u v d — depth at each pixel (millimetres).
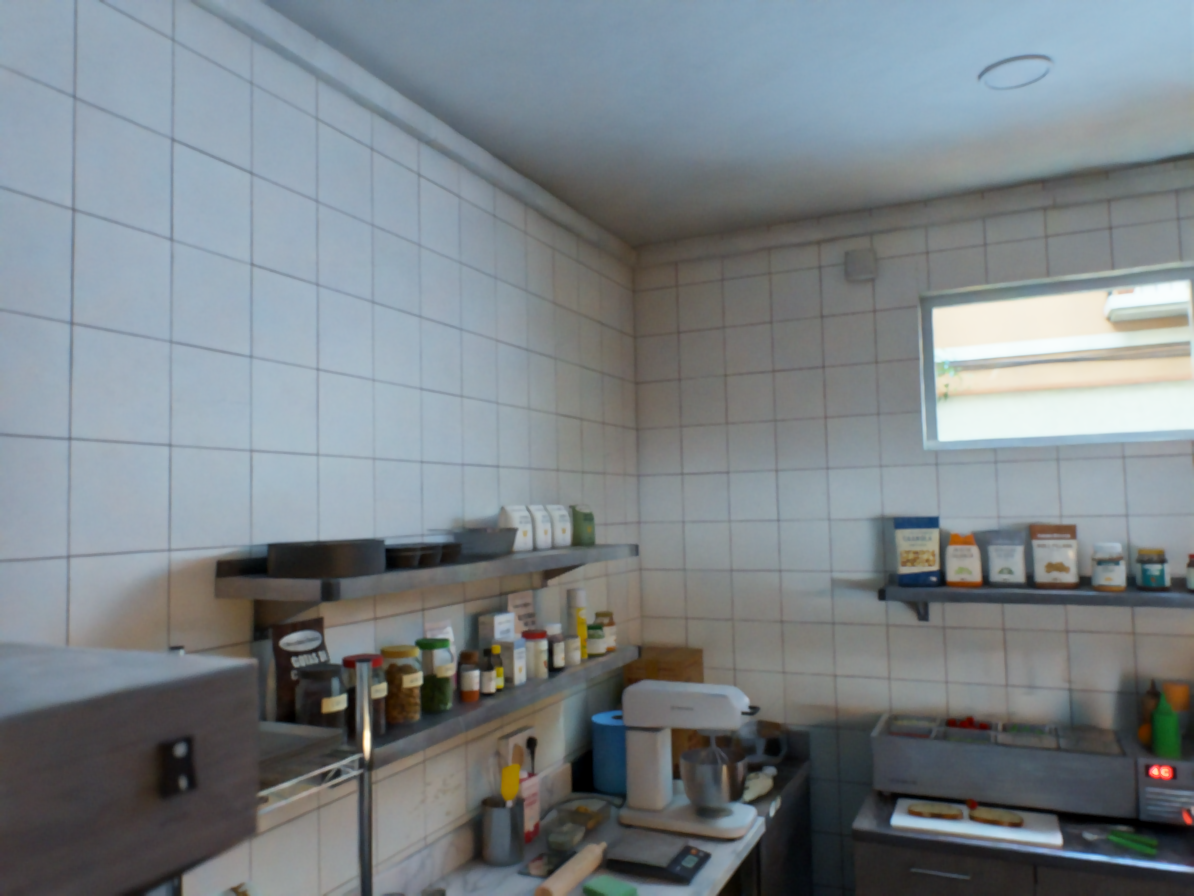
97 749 516
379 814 2199
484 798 2549
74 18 1562
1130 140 2840
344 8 2004
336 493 2111
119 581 1591
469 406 2648
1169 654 2966
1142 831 2614
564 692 3114
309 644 1874
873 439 3406
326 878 2023
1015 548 3071
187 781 561
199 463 1759
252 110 1927
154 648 1649
